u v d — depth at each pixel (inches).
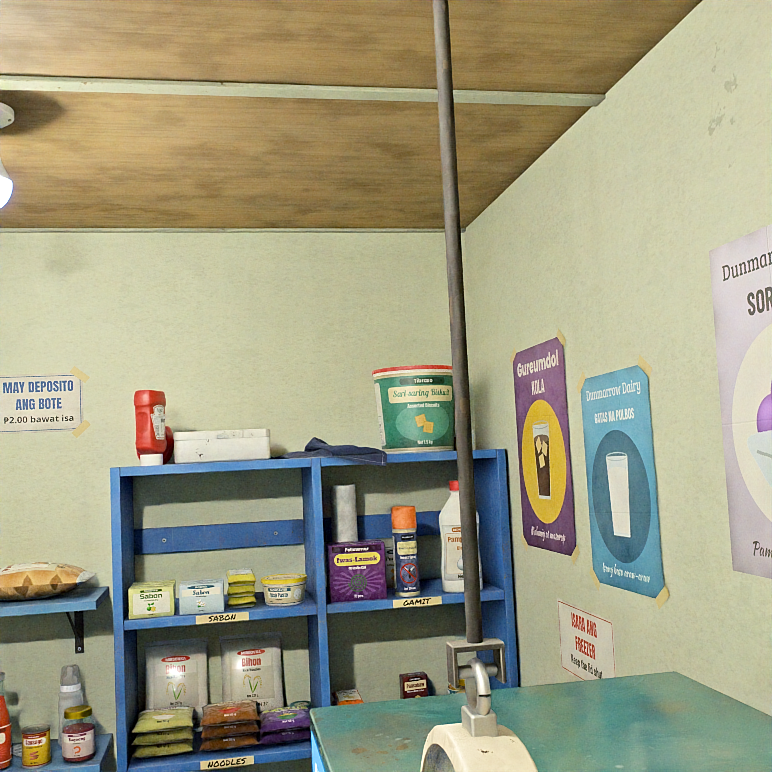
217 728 74.88
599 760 35.51
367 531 86.79
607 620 60.17
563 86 56.27
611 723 40.10
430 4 45.12
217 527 84.15
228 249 87.18
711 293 46.20
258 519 85.62
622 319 56.51
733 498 44.75
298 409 87.20
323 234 89.08
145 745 74.13
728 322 44.67
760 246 41.82
